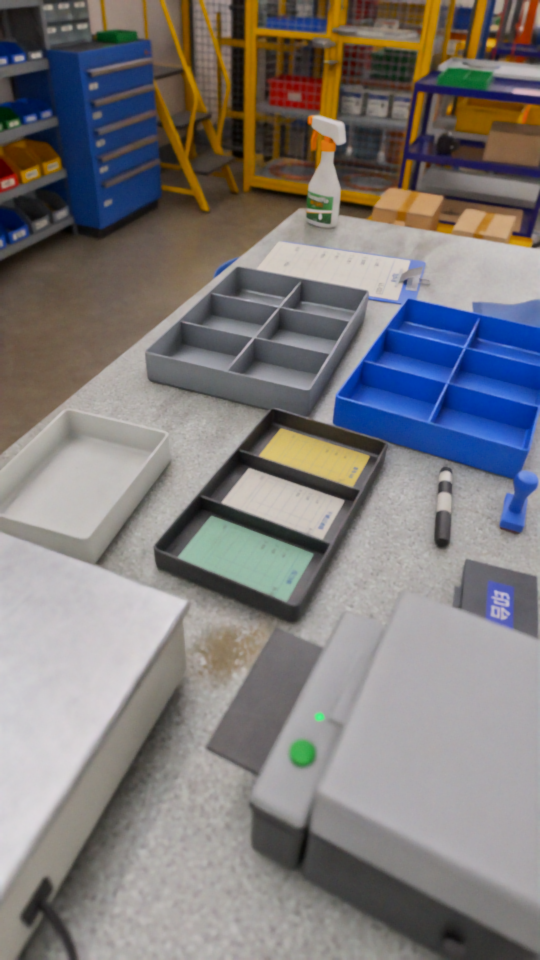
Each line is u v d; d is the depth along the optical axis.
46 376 2.615
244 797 0.497
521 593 0.641
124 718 0.460
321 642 0.609
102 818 0.481
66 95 3.326
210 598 0.645
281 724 0.468
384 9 4.395
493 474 0.815
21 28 3.234
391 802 0.353
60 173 3.562
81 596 0.507
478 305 1.189
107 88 3.443
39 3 3.095
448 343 0.989
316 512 0.741
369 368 0.940
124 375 0.964
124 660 0.464
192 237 3.887
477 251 1.417
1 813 0.380
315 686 0.462
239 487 0.770
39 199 3.580
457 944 0.382
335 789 0.357
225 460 0.770
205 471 0.798
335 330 1.054
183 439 0.847
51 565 0.530
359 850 0.375
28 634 0.478
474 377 0.990
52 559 0.535
